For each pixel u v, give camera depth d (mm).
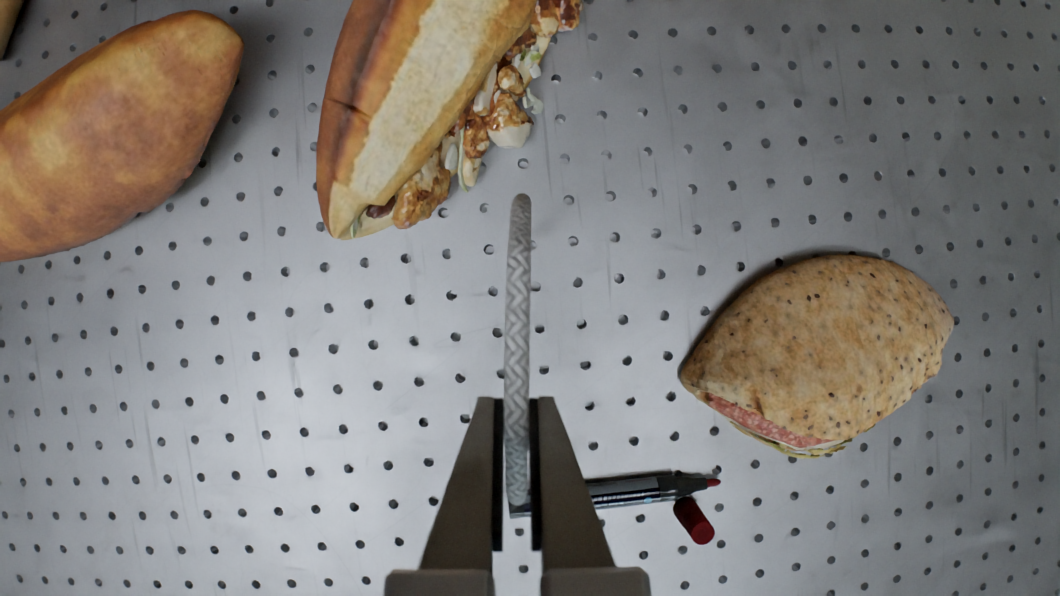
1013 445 395
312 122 378
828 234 387
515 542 387
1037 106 389
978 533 396
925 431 392
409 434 384
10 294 375
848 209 387
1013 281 392
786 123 385
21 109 284
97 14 372
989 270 391
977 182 389
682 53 382
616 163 383
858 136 386
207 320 379
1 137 280
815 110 385
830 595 396
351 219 323
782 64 384
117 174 307
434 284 382
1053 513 397
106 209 320
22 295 375
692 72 383
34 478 378
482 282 383
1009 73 388
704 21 382
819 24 384
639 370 386
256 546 383
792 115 385
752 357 343
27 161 283
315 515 384
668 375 387
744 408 344
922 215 389
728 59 383
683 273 386
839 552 393
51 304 379
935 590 396
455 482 118
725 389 347
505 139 353
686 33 382
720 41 383
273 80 377
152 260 377
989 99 392
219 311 379
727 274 386
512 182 382
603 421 387
